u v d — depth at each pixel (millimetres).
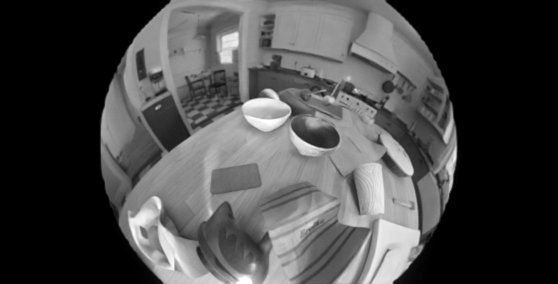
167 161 174
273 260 96
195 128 1564
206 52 2502
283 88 1911
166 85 767
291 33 1265
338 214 155
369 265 56
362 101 1331
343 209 162
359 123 486
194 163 191
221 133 274
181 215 110
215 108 2158
